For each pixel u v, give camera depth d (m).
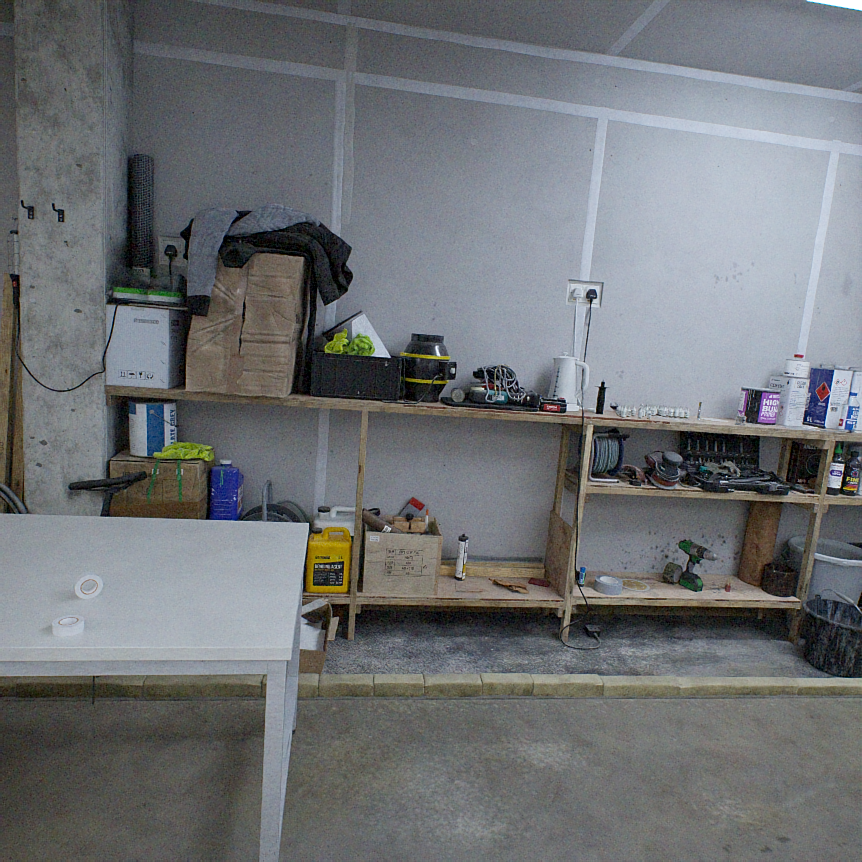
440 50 2.751
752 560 3.235
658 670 2.757
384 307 2.901
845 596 2.886
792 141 3.029
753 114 2.983
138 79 2.612
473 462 3.082
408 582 2.823
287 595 1.523
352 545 2.897
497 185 2.878
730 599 3.032
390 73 2.739
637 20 2.534
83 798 1.809
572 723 2.361
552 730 2.308
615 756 2.190
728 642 3.085
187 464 2.564
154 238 2.721
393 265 2.875
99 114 2.314
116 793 1.838
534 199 2.911
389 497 3.054
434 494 3.082
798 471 3.237
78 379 2.456
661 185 2.980
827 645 2.829
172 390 2.525
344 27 2.684
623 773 2.105
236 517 2.765
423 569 2.820
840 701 2.671
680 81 2.912
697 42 2.673
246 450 2.924
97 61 2.285
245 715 2.249
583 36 2.702
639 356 3.106
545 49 2.808
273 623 1.376
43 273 2.378
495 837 1.790
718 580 3.276
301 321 2.615
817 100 3.013
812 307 3.186
